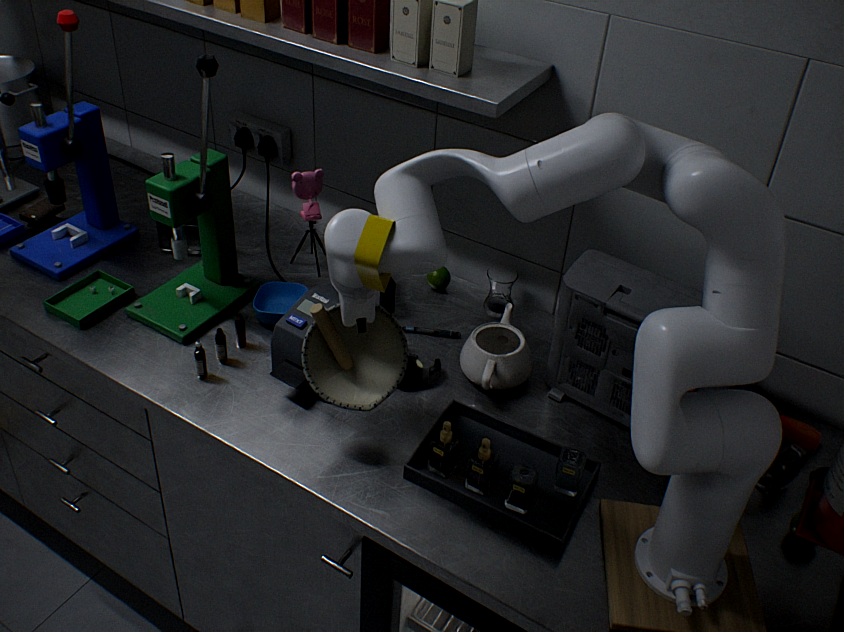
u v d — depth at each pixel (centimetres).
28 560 215.9
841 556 120.7
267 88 179.4
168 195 142.5
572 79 139.8
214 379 145.1
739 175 88.9
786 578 117.3
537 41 140.1
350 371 132.3
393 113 163.7
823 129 122.0
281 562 149.9
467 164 100.8
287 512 140.6
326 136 176.4
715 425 96.6
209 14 152.2
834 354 137.0
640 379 98.1
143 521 174.9
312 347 129.2
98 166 171.6
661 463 96.8
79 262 169.3
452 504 125.2
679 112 132.5
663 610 110.7
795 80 121.1
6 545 219.2
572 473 124.2
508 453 133.5
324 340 131.2
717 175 88.9
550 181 95.6
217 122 193.2
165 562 178.5
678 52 128.3
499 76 134.6
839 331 134.8
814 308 135.3
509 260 164.8
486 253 167.2
